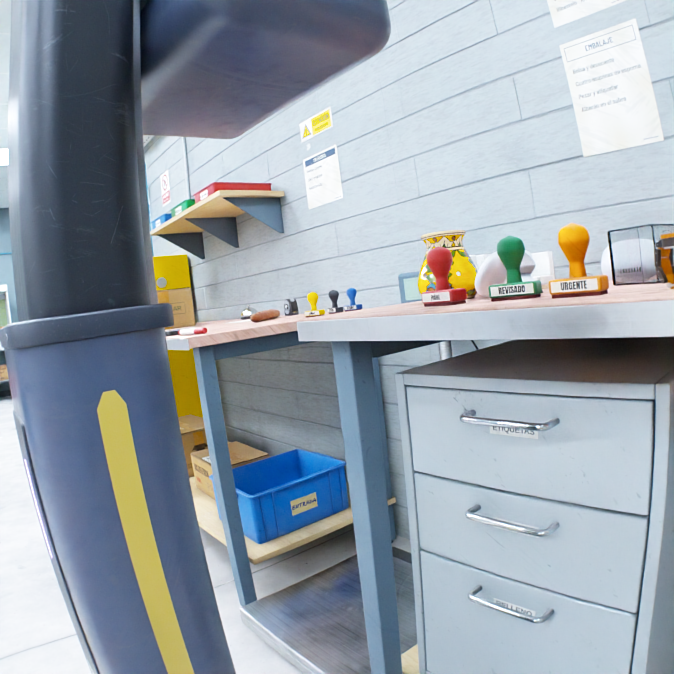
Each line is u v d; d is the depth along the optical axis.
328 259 1.914
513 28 1.161
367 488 0.775
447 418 0.714
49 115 0.288
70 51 0.292
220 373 2.787
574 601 0.564
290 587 1.382
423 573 0.790
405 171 1.549
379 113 1.597
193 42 0.339
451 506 0.726
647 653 0.480
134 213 0.333
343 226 1.818
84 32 0.297
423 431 0.755
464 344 1.466
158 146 3.152
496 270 0.676
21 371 0.282
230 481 1.371
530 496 0.621
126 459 0.305
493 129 1.279
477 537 0.691
